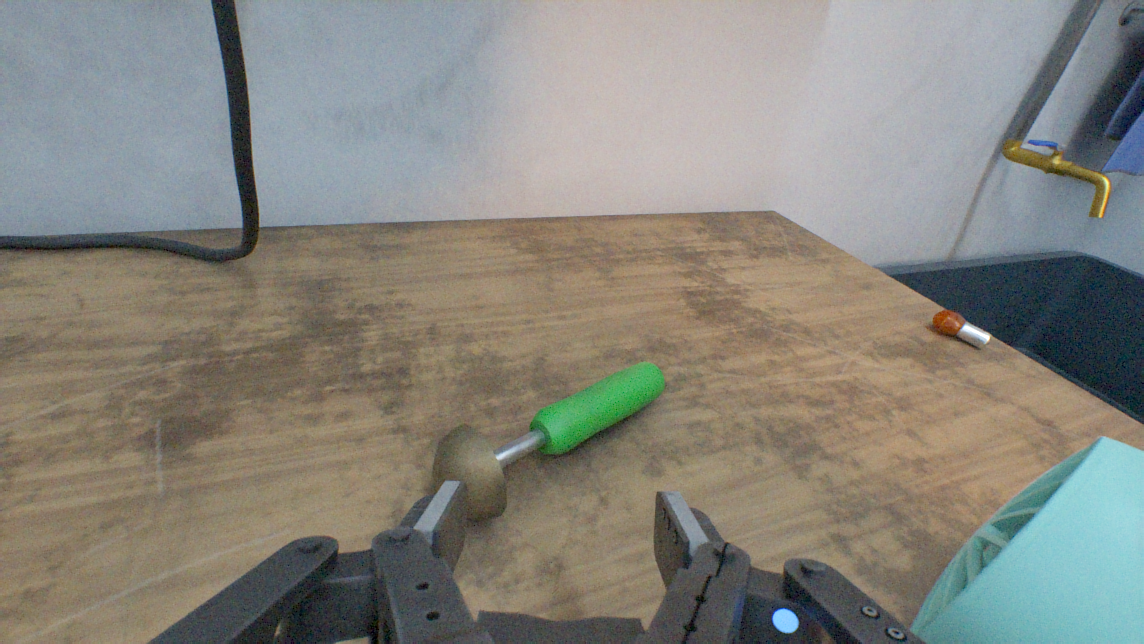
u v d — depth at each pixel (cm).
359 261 44.3
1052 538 8.9
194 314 35.1
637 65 52.8
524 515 24.8
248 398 29.1
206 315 35.2
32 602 18.8
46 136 38.7
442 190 52.7
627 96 54.3
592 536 24.2
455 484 15.4
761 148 64.5
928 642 10.1
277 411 28.5
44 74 36.7
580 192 58.6
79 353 30.5
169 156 42.4
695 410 32.9
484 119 50.2
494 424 29.7
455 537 14.4
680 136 59.3
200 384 29.6
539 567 22.6
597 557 23.3
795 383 36.6
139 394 28.3
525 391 32.5
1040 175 90.6
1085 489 9.2
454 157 51.2
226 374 30.5
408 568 9.4
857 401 35.7
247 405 28.6
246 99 26.0
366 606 10.8
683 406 33.1
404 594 8.6
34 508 21.9
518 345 36.6
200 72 40.1
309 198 48.4
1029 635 8.6
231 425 27.3
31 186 40.1
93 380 28.8
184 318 34.6
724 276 50.5
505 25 46.3
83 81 37.8
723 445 30.4
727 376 36.4
